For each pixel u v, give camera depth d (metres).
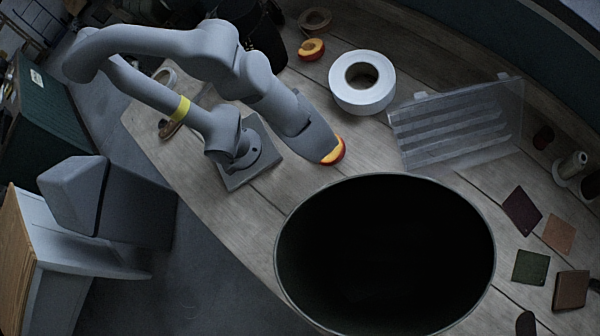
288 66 0.823
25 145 1.401
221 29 0.375
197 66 0.374
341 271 0.538
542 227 0.535
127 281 1.710
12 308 0.822
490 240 0.314
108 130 2.178
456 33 0.651
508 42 0.553
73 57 0.331
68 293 1.404
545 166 0.572
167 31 0.359
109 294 1.716
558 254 0.504
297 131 0.570
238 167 0.729
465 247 0.389
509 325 0.491
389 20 0.788
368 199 0.460
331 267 0.538
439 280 0.467
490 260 0.311
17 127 1.287
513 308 0.502
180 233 1.717
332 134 0.577
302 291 0.391
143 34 0.345
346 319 0.389
